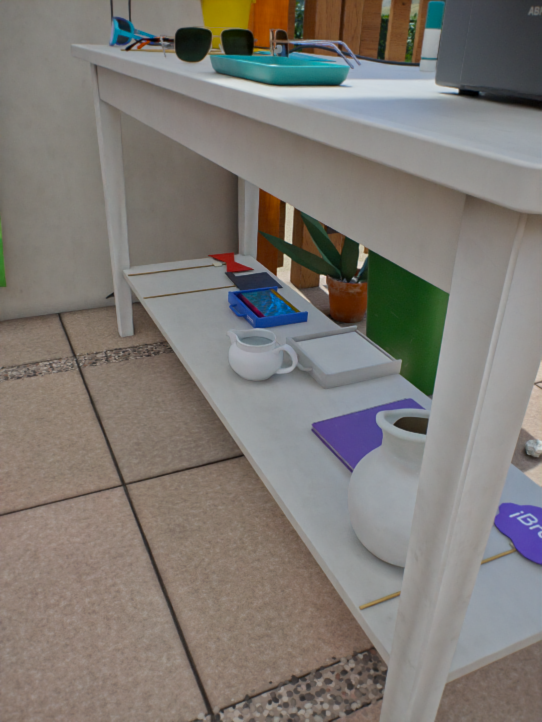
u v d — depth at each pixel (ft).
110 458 4.219
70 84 5.386
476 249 1.354
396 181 1.599
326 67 2.193
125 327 5.793
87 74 5.406
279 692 2.787
